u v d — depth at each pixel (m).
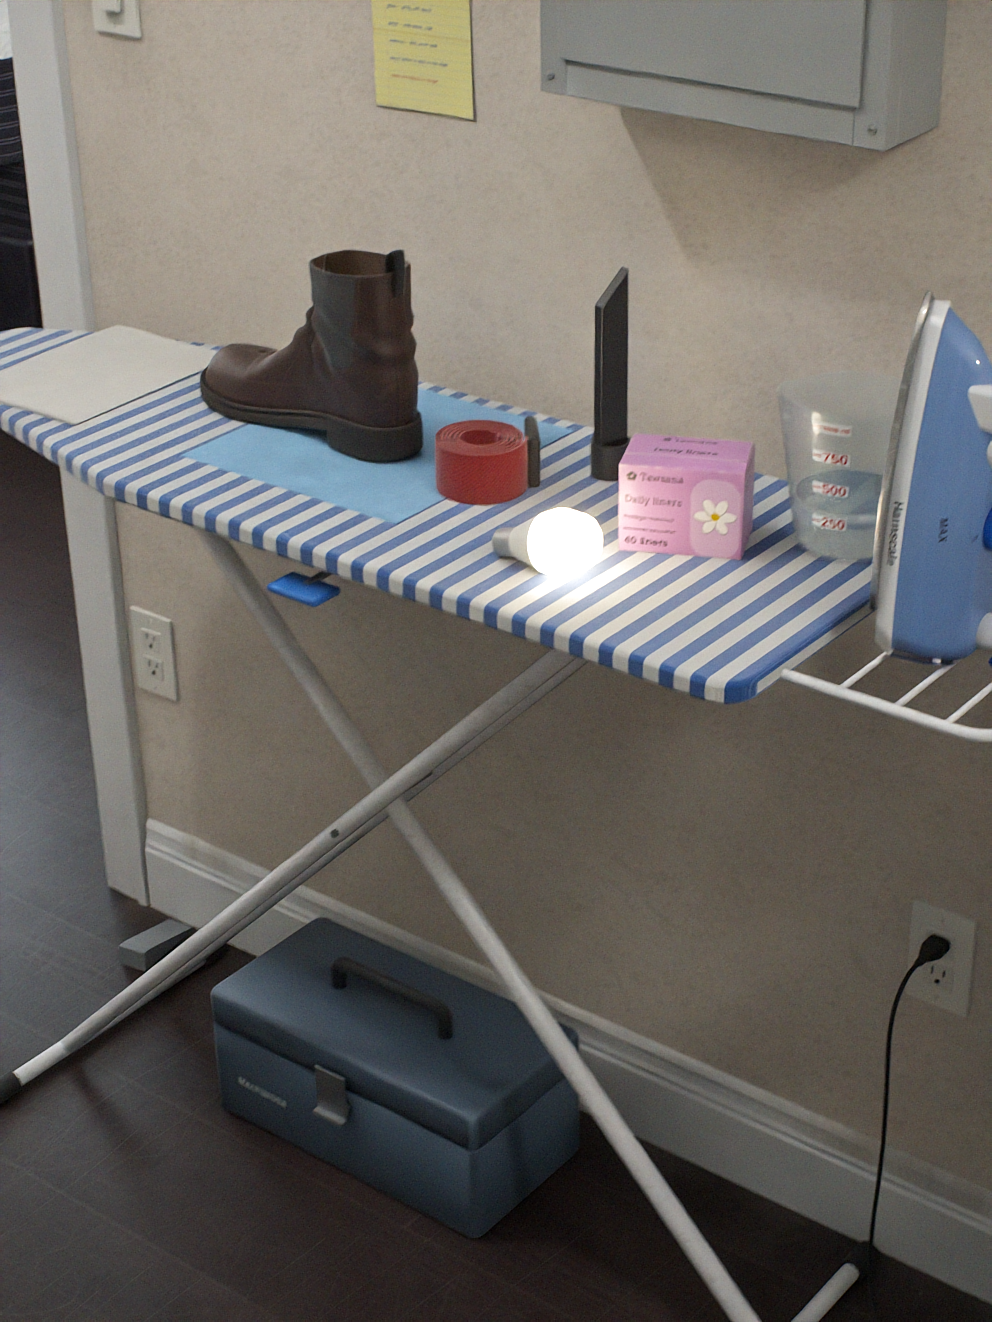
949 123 2.006
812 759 2.375
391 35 2.353
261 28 2.463
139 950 3.053
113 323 2.795
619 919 2.644
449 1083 2.566
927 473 1.829
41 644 3.892
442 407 2.376
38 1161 2.726
